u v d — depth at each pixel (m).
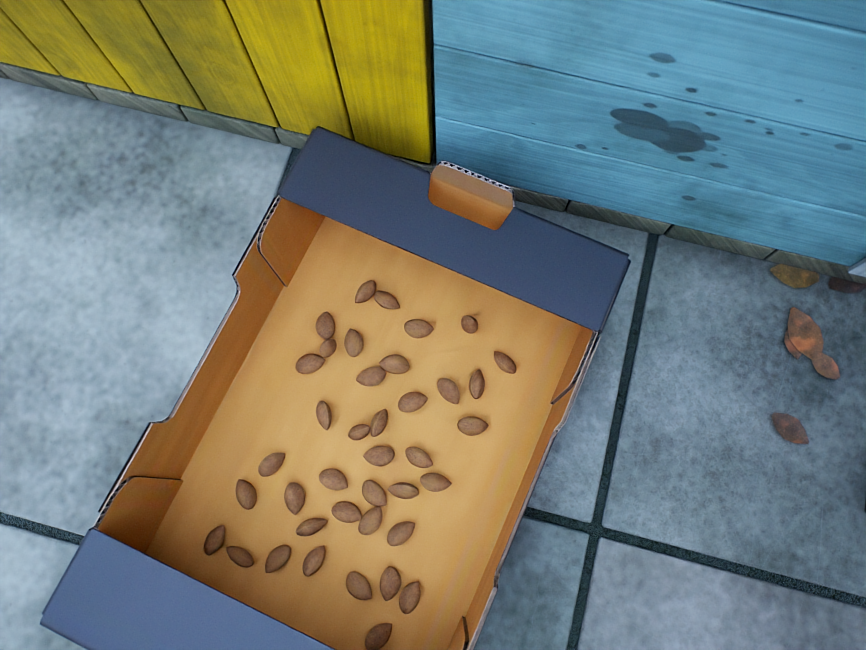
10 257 0.786
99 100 0.839
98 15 0.648
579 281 0.632
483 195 0.654
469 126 0.671
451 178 0.650
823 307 0.770
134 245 0.790
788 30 0.453
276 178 0.812
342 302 0.767
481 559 0.698
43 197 0.806
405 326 0.747
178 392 0.747
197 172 0.814
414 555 0.698
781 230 0.707
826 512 0.714
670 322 0.766
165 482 0.673
